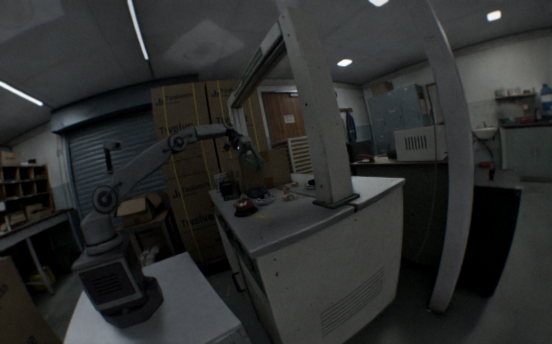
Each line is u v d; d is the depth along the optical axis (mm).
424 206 811
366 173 1177
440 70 438
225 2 1092
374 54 2385
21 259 737
